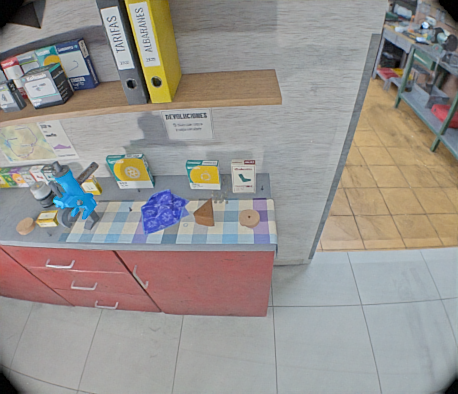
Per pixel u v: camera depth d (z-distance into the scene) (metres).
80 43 0.755
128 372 1.396
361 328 1.486
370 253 1.845
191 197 1.117
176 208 1.054
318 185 1.249
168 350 1.481
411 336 1.411
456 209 2.059
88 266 1.117
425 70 3.234
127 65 0.638
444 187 2.258
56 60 0.779
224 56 0.828
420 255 1.791
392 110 3.323
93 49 0.812
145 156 1.160
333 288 1.685
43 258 1.095
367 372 1.310
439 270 1.688
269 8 0.713
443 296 1.553
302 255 1.746
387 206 2.148
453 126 2.529
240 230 0.972
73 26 0.751
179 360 1.438
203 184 1.127
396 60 4.119
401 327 1.458
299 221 1.467
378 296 1.614
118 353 1.474
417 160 2.554
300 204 1.358
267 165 1.169
